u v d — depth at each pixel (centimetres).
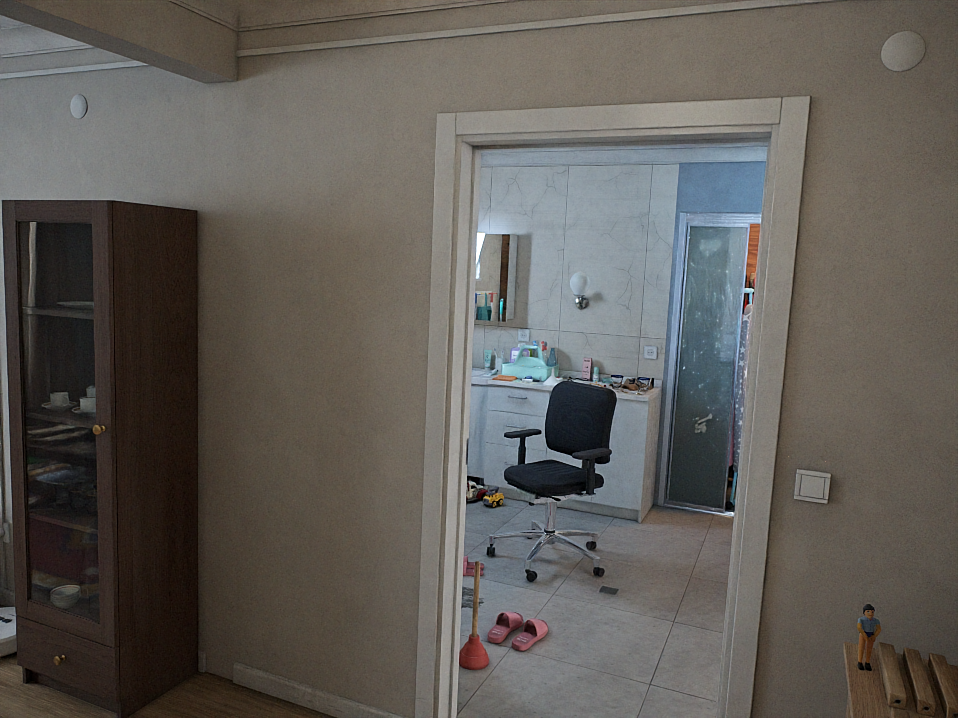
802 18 185.8
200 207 270.5
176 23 231.6
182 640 281.7
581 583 390.3
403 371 242.4
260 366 266.2
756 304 196.4
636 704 282.2
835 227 187.3
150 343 255.0
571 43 209.9
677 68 199.0
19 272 255.1
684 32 197.4
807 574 197.8
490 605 360.0
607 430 405.6
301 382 259.5
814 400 193.1
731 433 506.8
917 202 179.6
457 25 223.3
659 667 309.7
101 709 264.4
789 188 189.5
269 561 273.1
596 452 390.9
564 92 212.1
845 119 184.1
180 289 265.1
